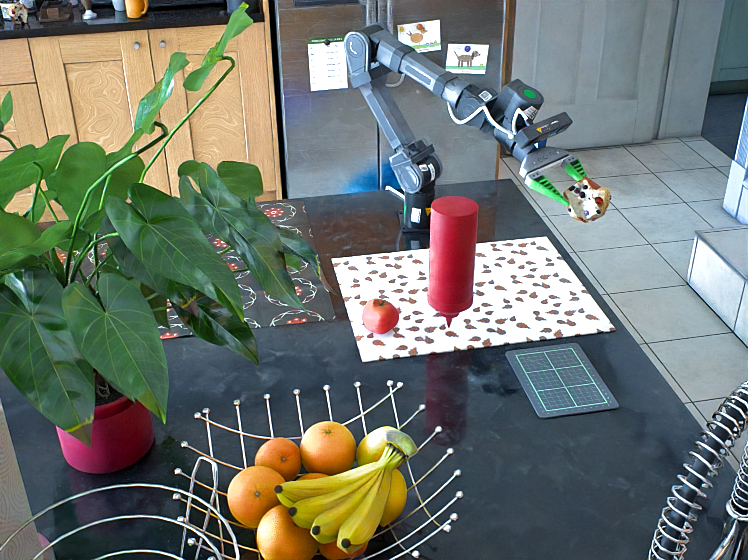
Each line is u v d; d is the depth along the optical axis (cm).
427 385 145.1
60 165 112.9
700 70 454.4
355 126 368.1
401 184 185.6
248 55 355.5
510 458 130.2
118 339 85.5
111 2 358.4
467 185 210.0
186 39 347.6
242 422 137.7
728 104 514.8
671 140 468.9
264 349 154.2
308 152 370.0
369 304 155.7
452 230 144.4
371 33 177.2
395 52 174.3
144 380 84.3
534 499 123.0
